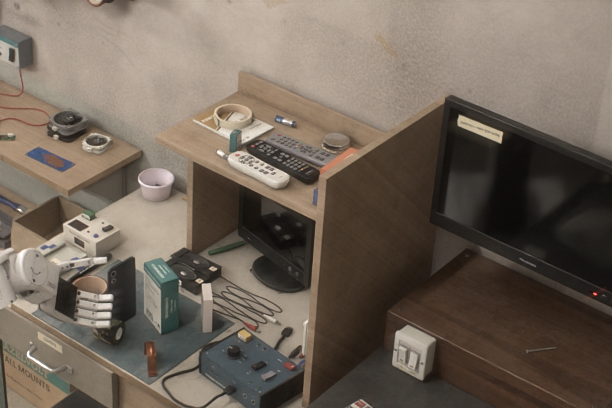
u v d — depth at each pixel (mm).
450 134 2633
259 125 3088
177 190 3527
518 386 2670
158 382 2917
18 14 3661
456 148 2638
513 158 2563
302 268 3128
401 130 2724
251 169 2906
